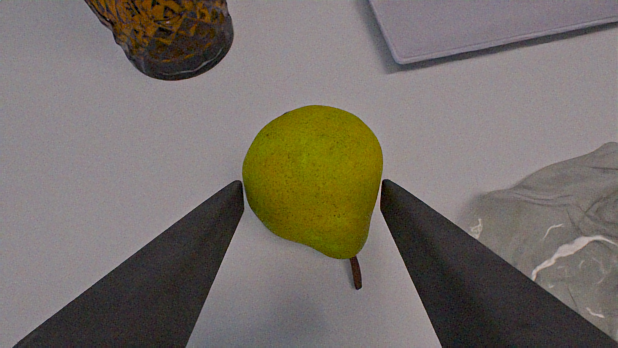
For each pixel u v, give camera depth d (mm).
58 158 205
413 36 225
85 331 60
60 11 260
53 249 181
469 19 232
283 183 123
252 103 217
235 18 250
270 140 131
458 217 180
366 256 173
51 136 212
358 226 141
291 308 164
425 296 94
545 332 58
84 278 174
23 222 188
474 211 181
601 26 234
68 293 171
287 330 160
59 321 63
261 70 228
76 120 216
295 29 243
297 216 127
